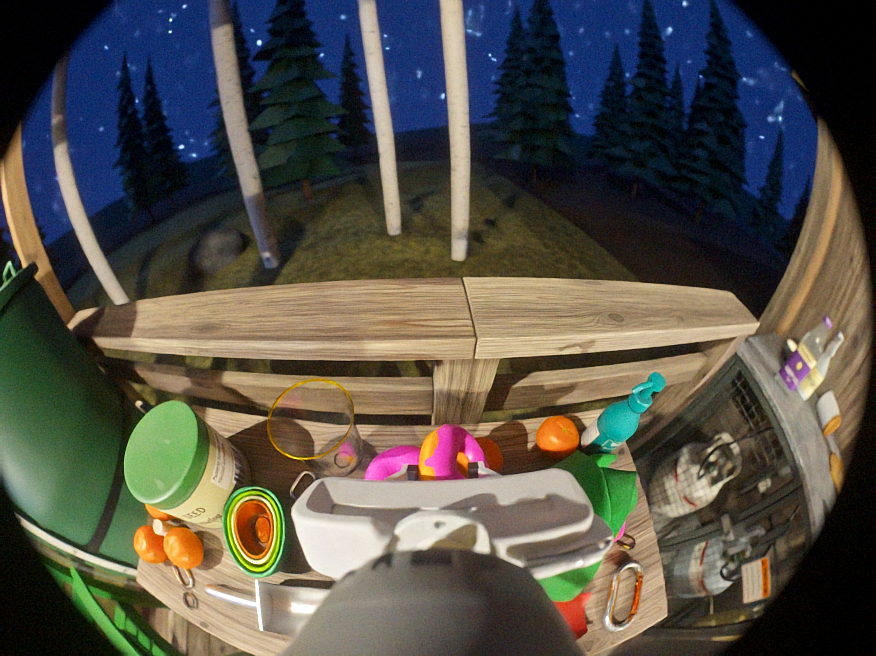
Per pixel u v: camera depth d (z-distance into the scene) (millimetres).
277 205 5066
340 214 3910
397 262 2493
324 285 379
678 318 301
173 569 140
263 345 292
